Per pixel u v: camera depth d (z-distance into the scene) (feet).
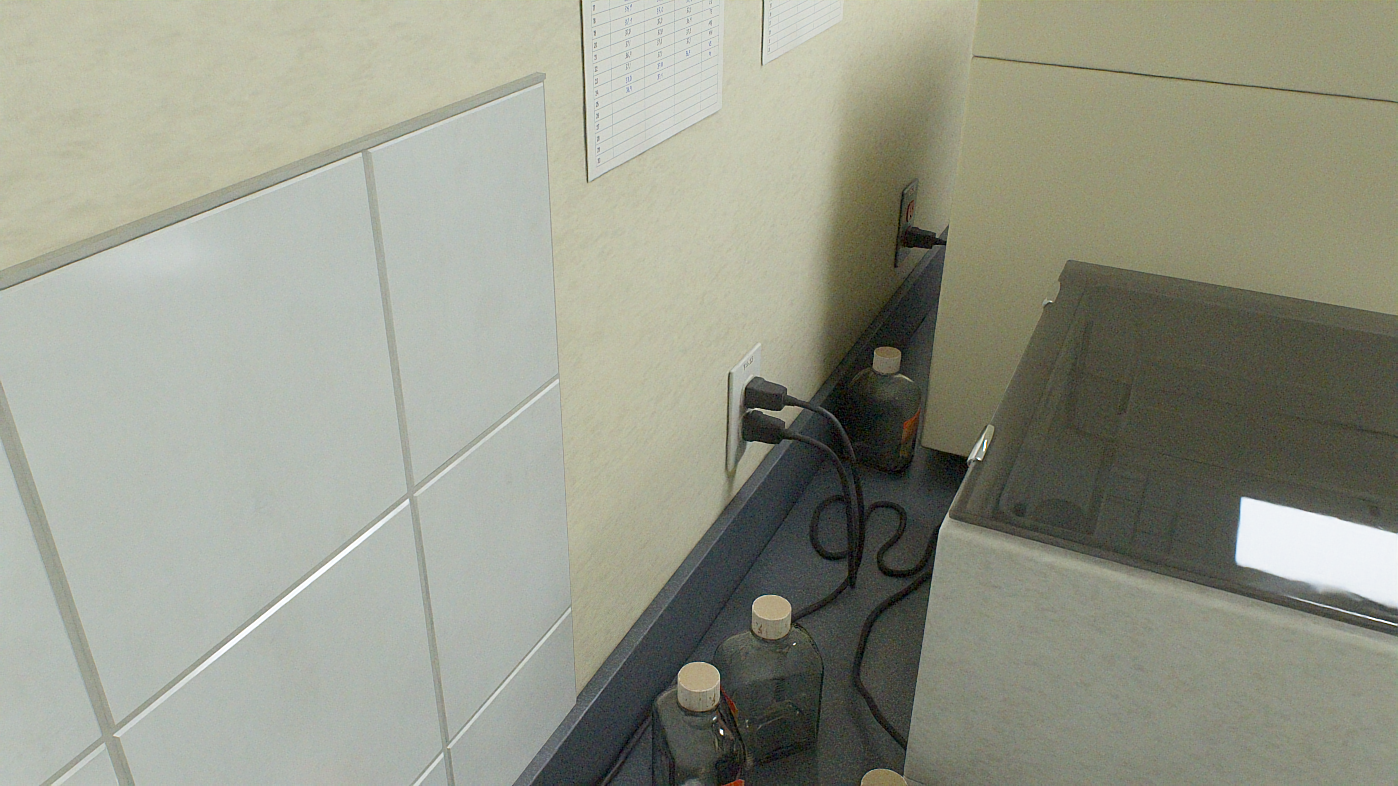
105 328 1.364
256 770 1.804
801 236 3.854
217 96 1.466
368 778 2.106
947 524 2.371
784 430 3.625
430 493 2.088
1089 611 2.288
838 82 3.855
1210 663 2.220
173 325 1.457
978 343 4.200
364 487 1.901
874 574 3.938
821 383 4.512
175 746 1.627
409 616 2.112
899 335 5.401
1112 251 3.835
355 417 1.838
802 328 4.104
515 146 2.094
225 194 1.489
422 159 1.851
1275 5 3.311
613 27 2.354
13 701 1.360
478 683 2.415
